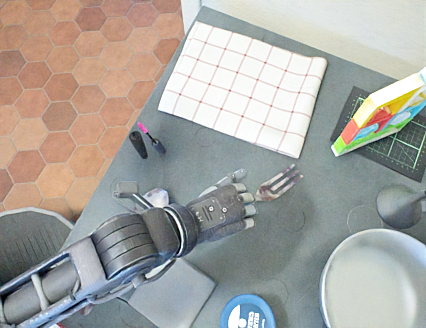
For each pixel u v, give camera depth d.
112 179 0.663
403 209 0.608
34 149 1.674
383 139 0.687
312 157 0.677
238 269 0.611
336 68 0.742
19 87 1.779
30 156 1.660
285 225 0.635
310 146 0.685
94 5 1.947
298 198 0.651
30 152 1.666
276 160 0.675
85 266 0.380
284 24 0.826
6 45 1.862
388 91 0.505
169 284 0.598
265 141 0.676
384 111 0.549
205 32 0.761
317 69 0.717
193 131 0.695
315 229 0.633
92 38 1.875
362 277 0.604
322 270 0.610
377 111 0.538
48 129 1.704
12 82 1.789
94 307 0.591
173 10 1.936
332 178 0.664
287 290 0.600
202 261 0.615
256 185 0.659
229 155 0.678
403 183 0.661
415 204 0.598
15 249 1.279
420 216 0.631
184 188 0.657
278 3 0.780
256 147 0.684
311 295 0.597
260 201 0.649
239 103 0.708
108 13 1.929
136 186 0.471
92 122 1.716
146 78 1.796
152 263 0.397
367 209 0.645
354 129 0.578
